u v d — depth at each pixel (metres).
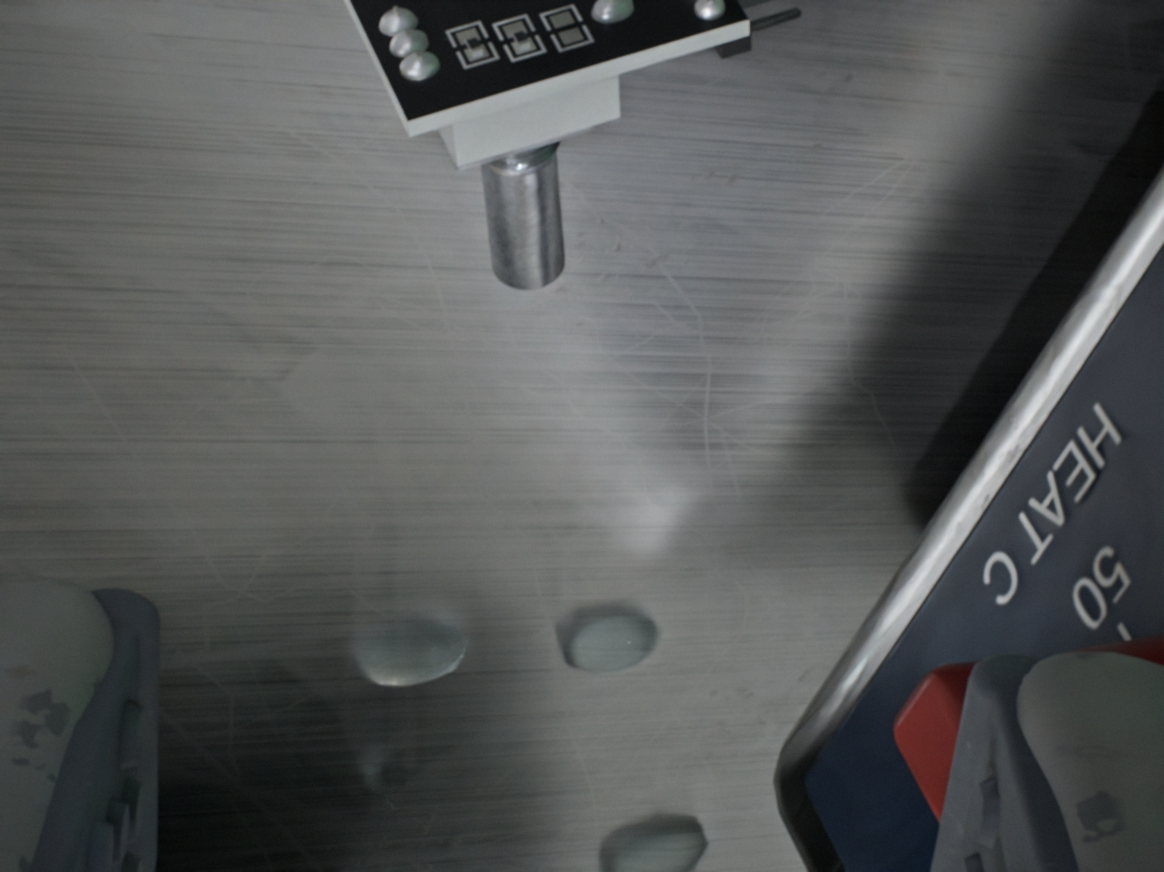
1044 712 0.122
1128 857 0.113
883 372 0.272
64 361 0.230
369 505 0.258
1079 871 0.114
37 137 0.211
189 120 0.215
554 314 0.248
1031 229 0.264
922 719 0.218
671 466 0.271
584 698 0.296
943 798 0.215
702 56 0.230
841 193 0.250
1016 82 0.247
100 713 0.117
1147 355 0.235
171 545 0.252
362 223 0.231
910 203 0.254
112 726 0.117
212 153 0.219
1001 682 0.126
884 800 0.266
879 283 0.261
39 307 0.224
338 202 0.228
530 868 0.318
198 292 0.230
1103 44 0.248
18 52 0.204
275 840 0.295
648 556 0.281
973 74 0.244
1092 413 0.241
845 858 0.272
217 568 0.257
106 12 0.204
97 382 0.233
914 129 0.247
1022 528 0.249
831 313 0.262
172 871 0.292
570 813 0.312
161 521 0.249
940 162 0.252
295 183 0.224
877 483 0.286
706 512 0.279
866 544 0.293
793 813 0.283
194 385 0.238
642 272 0.248
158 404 0.238
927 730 0.217
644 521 0.276
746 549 0.286
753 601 0.294
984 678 0.126
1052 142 0.255
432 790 0.298
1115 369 0.238
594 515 0.272
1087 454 0.241
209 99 0.214
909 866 0.263
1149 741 0.120
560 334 0.250
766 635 0.299
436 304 0.241
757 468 0.276
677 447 0.269
